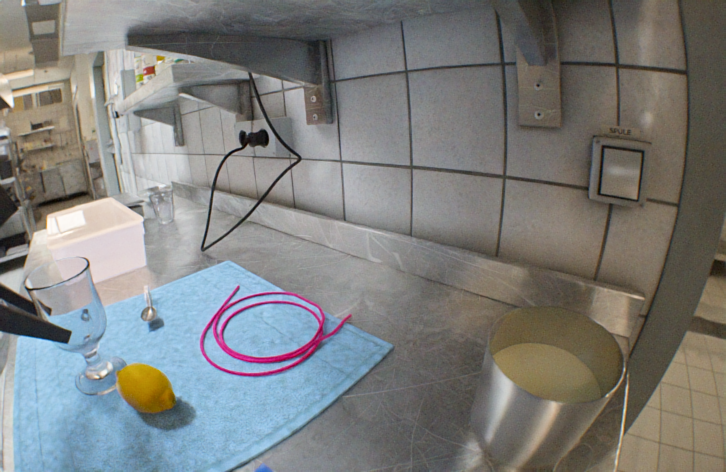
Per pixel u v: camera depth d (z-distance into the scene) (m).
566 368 0.198
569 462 0.147
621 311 0.249
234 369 0.328
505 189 0.384
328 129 0.609
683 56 0.151
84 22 0.262
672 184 0.201
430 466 0.191
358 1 0.337
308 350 0.352
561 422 0.136
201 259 0.640
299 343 0.365
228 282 0.529
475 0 0.305
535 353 0.228
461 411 0.237
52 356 0.334
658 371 0.215
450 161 0.438
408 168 0.500
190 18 0.338
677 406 0.566
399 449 0.214
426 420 0.237
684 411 0.520
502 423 0.172
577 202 0.306
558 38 0.269
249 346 0.366
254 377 0.315
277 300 0.456
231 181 0.958
